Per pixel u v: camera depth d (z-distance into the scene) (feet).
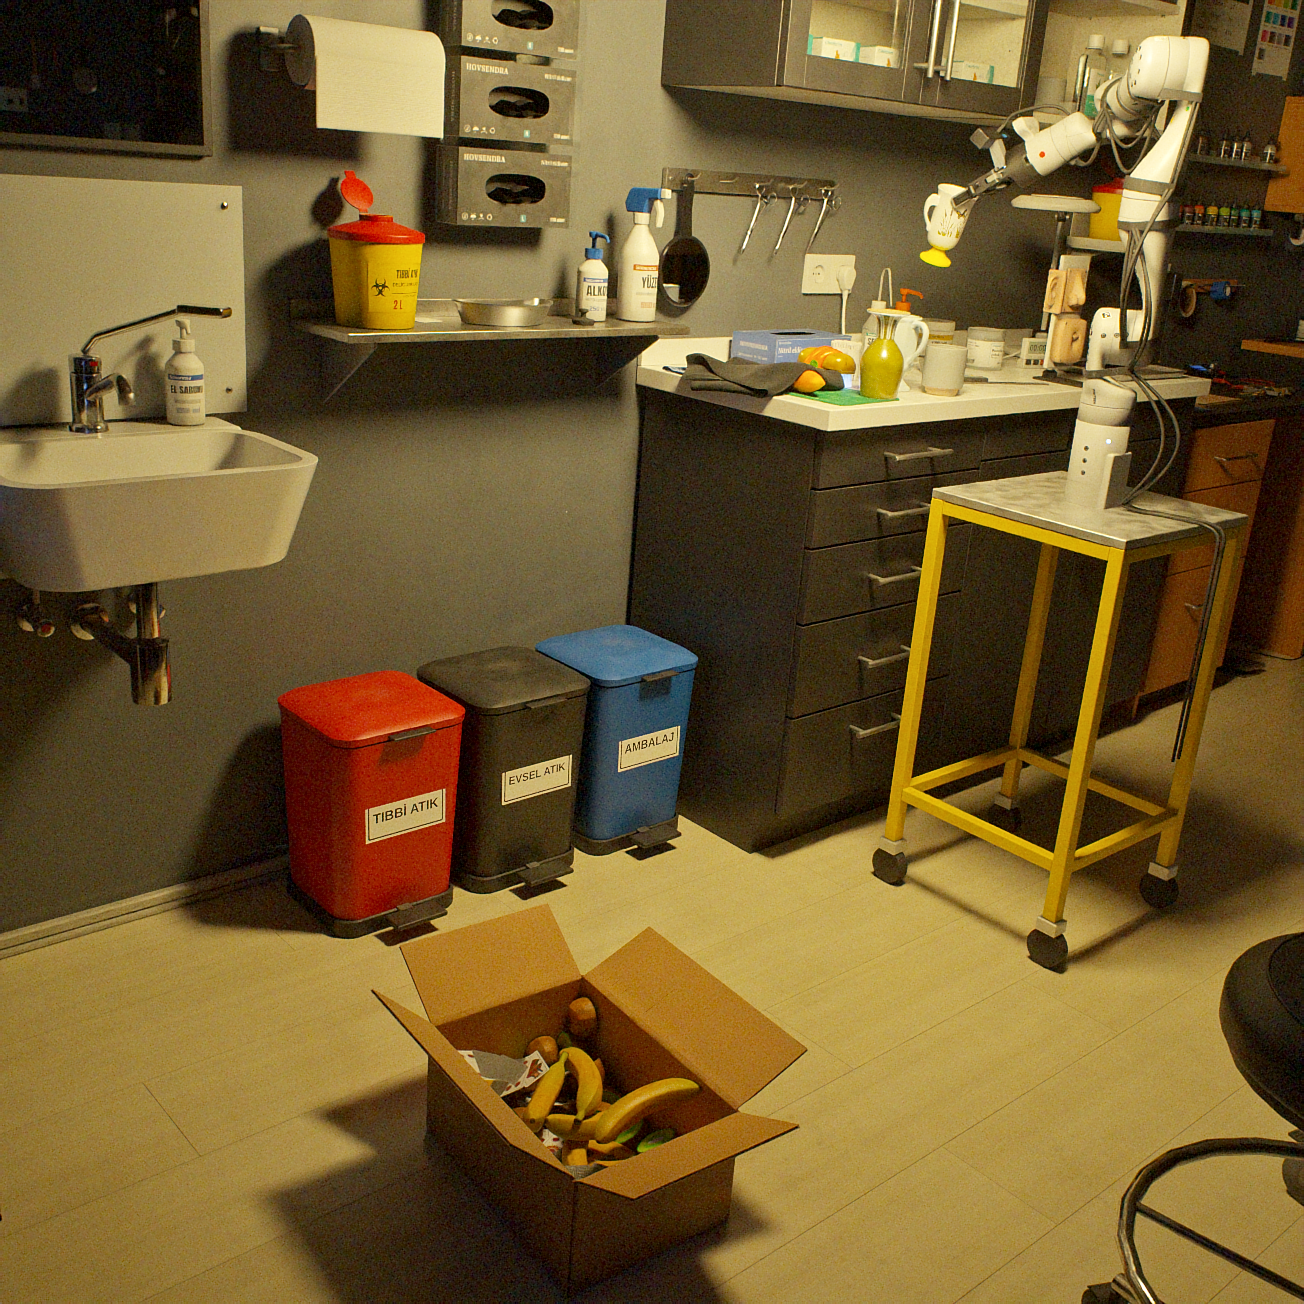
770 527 8.475
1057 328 9.638
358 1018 7.080
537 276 8.390
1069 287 9.597
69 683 7.216
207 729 7.818
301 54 6.782
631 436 9.253
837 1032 7.270
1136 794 8.815
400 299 7.218
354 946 7.711
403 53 6.987
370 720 7.502
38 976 7.223
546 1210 5.462
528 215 7.928
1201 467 11.340
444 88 7.527
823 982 7.713
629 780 8.876
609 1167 5.336
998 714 10.191
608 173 8.513
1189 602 11.897
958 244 10.898
